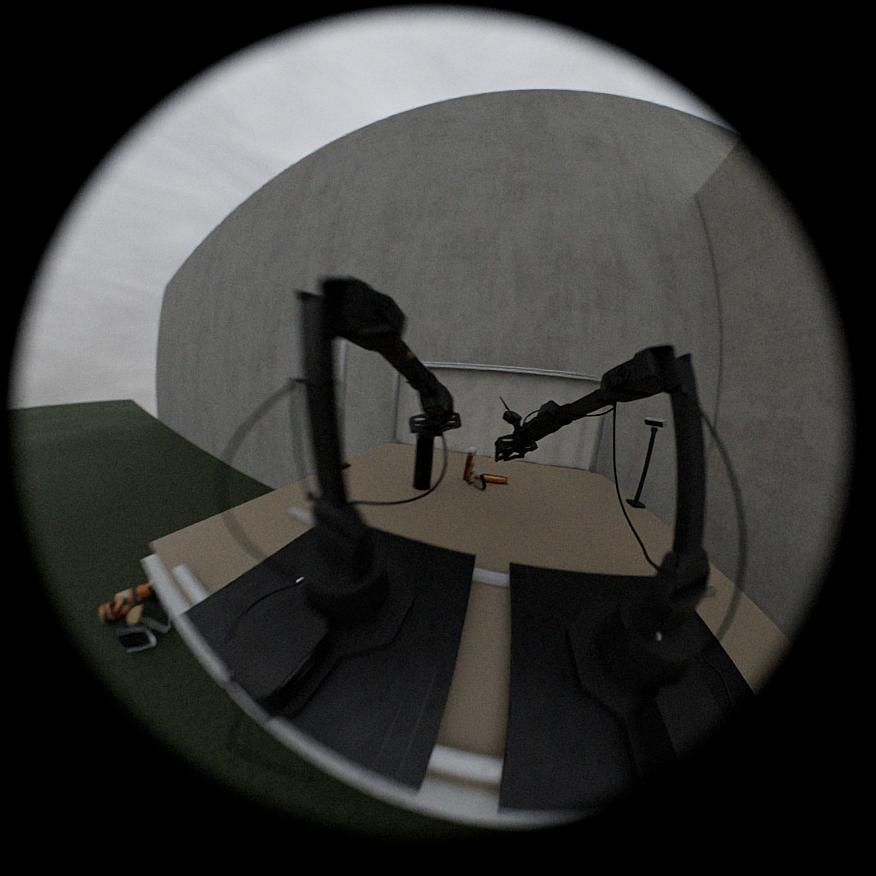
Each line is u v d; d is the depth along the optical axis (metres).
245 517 0.453
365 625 0.232
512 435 0.627
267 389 1.981
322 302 0.176
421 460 0.745
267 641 0.150
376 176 1.338
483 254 1.188
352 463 0.968
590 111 0.655
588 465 1.112
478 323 1.260
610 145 0.716
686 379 0.175
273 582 0.275
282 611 0.192
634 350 0.978
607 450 1.093
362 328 0.256
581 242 0.981
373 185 1.358
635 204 0.793
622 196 0.811
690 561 0.134
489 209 1.124
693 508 0.150
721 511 0.676
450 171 1.150
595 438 1.086
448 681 0.171
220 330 2.306
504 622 0.275
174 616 0.161
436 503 0.676
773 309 0.354
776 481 0.378
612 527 0.535
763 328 0.438
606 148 0.737
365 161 1.349
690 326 0.823
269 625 0.169
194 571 0.252
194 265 2.761
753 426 0.545
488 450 1.289
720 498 0.704
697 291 0.762
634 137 0.611
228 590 0.230
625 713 0.090
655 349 0.197
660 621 0.129
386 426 1.547
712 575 0.260
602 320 1.021
